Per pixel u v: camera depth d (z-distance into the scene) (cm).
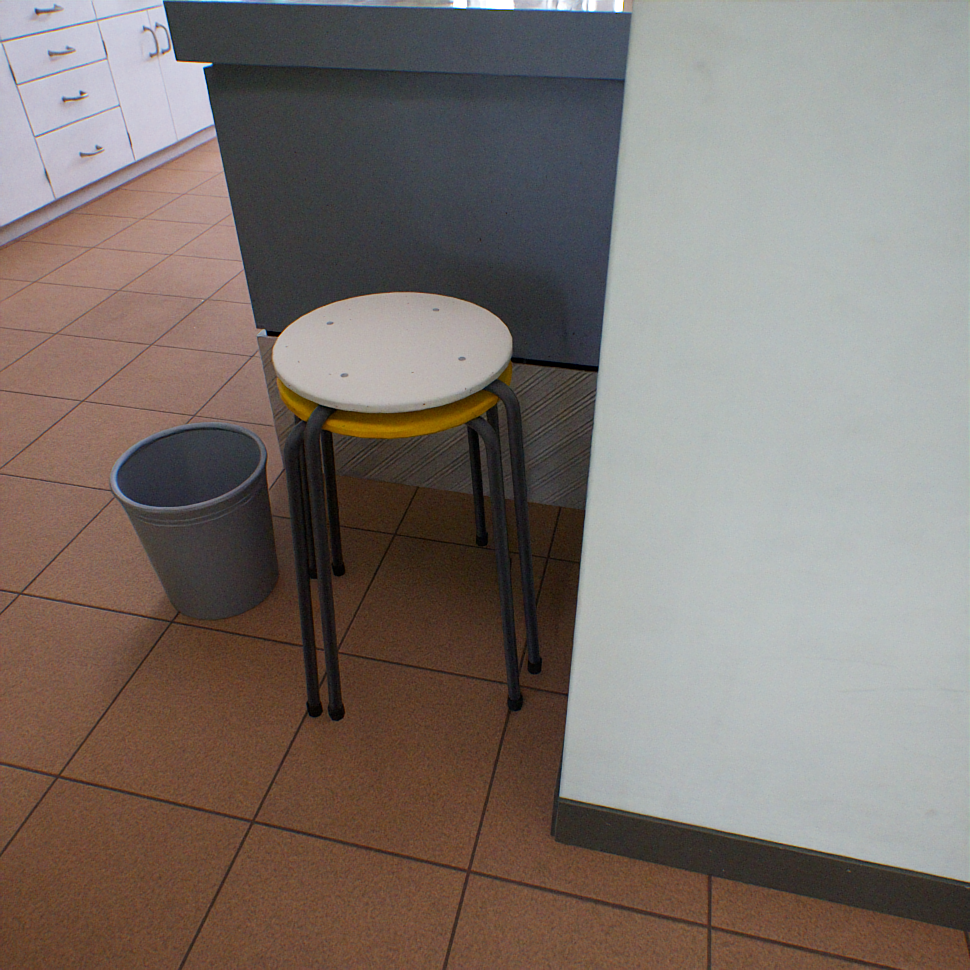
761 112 47.6
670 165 50.6
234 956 92.6
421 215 128.5
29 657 128.5
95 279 250.6
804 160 48.6
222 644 130.5
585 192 120.4
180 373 202.5
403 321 102.9
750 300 54.7
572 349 137.0
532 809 107.1
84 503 160.2
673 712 83.3
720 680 78.7
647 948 93.2
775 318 55.1
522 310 134.7
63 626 133.8
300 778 111.0
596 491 67.9
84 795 109.0
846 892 95.2
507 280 132.0
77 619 135.0
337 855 102.2
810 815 88.7
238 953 92.9
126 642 130.9
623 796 94.9
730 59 46.3
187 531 120.2
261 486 126.8
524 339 138.0
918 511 61.8
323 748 114.8
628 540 70.4
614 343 59.0
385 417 90.9
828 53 45.0
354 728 117.5
